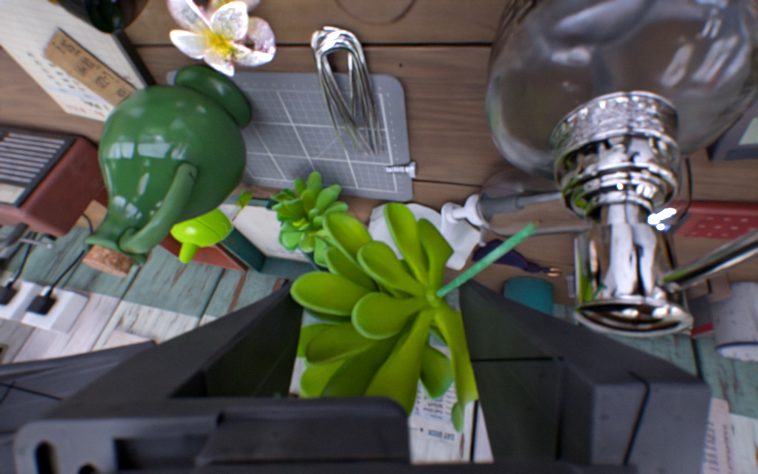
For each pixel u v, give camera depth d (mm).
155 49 307
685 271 77
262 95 320
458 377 122
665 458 58
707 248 375
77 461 51
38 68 348
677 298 83
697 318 407
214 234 409
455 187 382
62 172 441
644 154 98
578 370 62
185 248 402
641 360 65
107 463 51
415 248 135
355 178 404
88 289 787
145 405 54
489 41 233
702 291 396
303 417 52
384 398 55
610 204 103
